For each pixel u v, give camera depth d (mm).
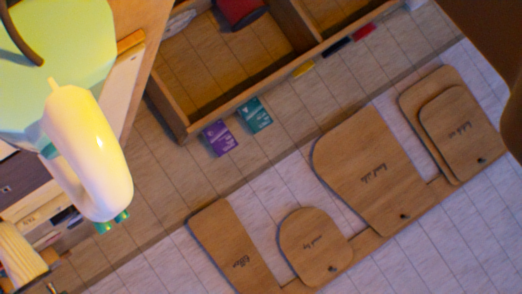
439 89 4200
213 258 3864
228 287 3910
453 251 4134
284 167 4047
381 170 4075
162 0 906
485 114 4228
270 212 4001
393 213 4055
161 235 3893
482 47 87
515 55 83
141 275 3848
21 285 1382
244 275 3879
